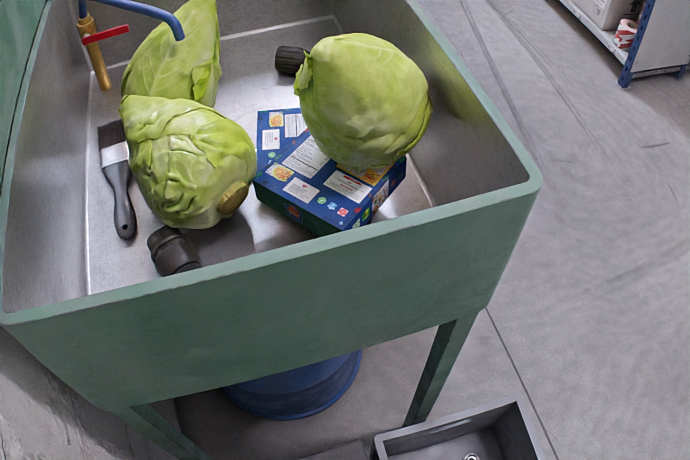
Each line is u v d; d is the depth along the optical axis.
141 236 0.650
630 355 1.246
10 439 0.358
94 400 0.482
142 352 0.431
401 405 1.177
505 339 1.284
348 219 0.581
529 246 1.459
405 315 0.542
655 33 1.717
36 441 0.414
